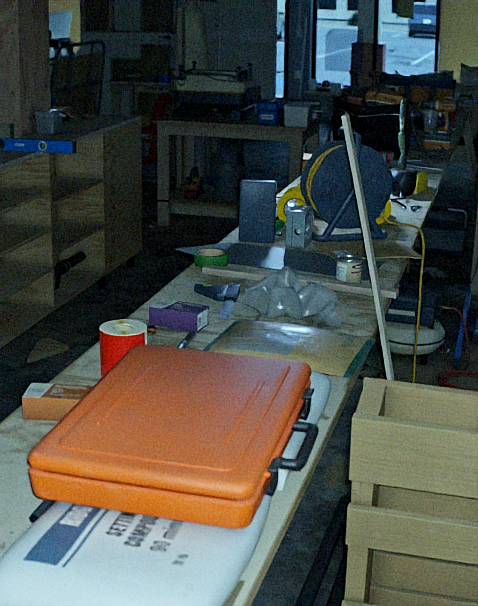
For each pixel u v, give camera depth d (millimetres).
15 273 5015
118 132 5702
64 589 1281
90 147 5546
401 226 3420
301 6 12699
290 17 12807
